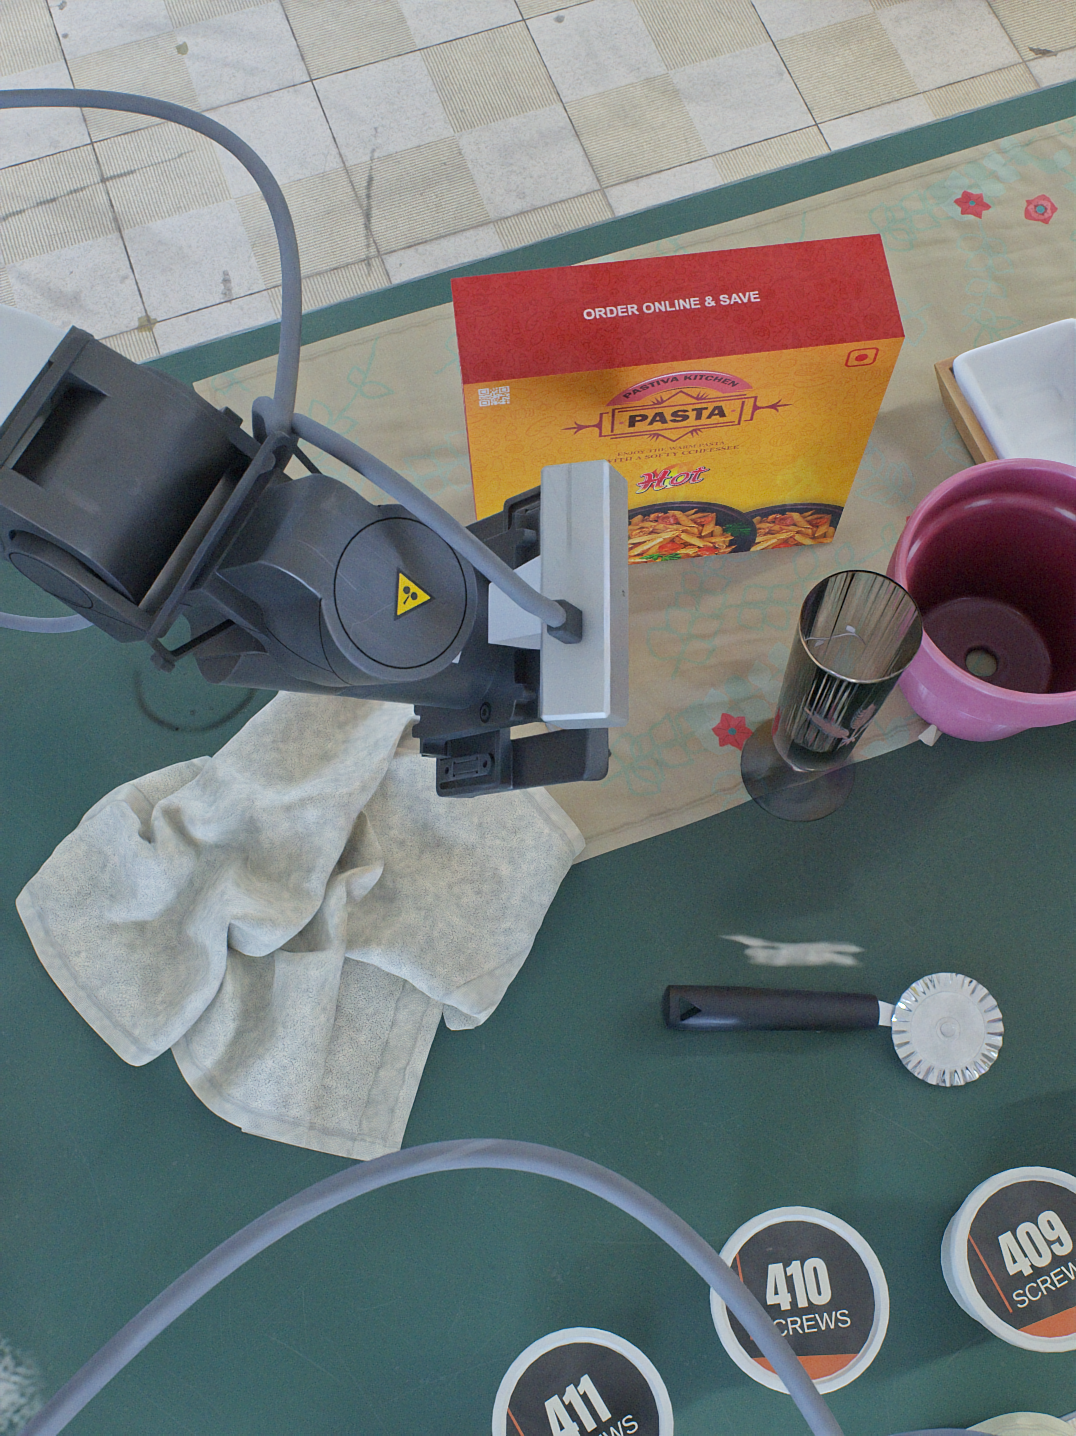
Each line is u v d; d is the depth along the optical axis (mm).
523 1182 808
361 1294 789
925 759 890
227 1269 391
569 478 535
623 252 1017
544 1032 836
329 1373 776
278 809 834
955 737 891
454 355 990
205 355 993
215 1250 393
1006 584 897
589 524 530
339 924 820
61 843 867
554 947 853
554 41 2112
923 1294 787
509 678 584
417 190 2024
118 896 854
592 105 2072
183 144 2054
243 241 1997
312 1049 818
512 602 554
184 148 2052
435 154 2045
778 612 923
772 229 1023
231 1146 816
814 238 1020
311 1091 818
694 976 846
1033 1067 827
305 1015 808
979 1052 823
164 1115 822
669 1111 821
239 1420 769
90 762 894
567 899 862
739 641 917
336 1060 830
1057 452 935
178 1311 390
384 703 897
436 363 988
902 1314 784
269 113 2072
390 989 840
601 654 521
